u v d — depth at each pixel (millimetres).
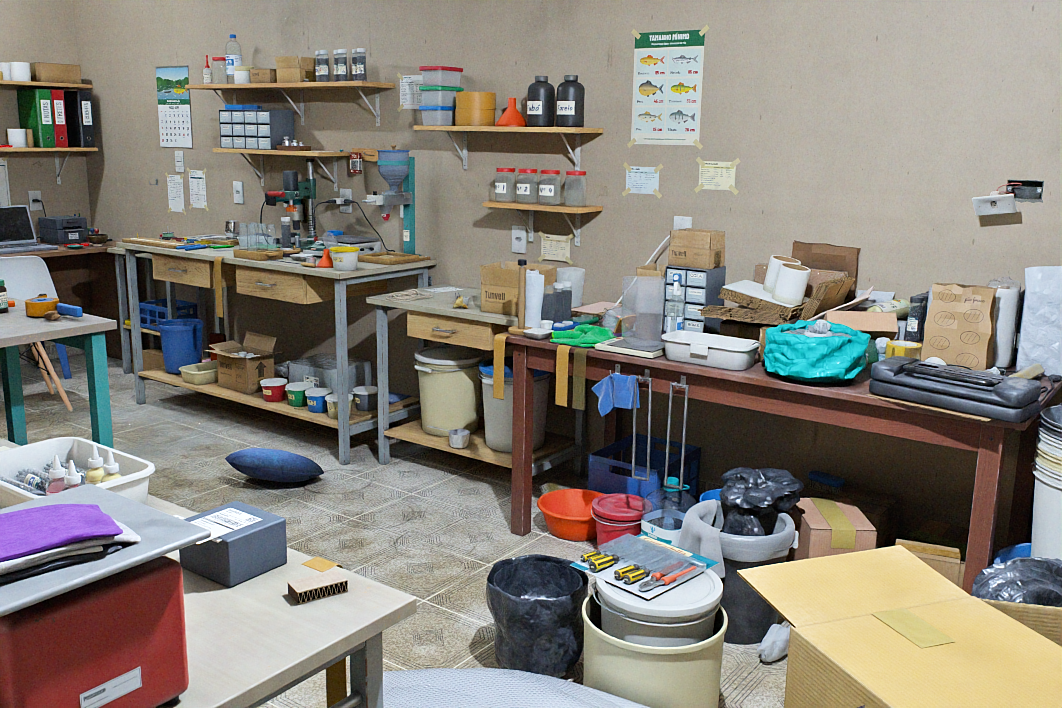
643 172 3889
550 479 4200
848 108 3381
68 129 6003
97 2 5865
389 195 4393
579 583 2684
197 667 1219
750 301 3368
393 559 3398
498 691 2223
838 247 3440
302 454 4472
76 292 6214
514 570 2771
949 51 3166
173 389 5537
